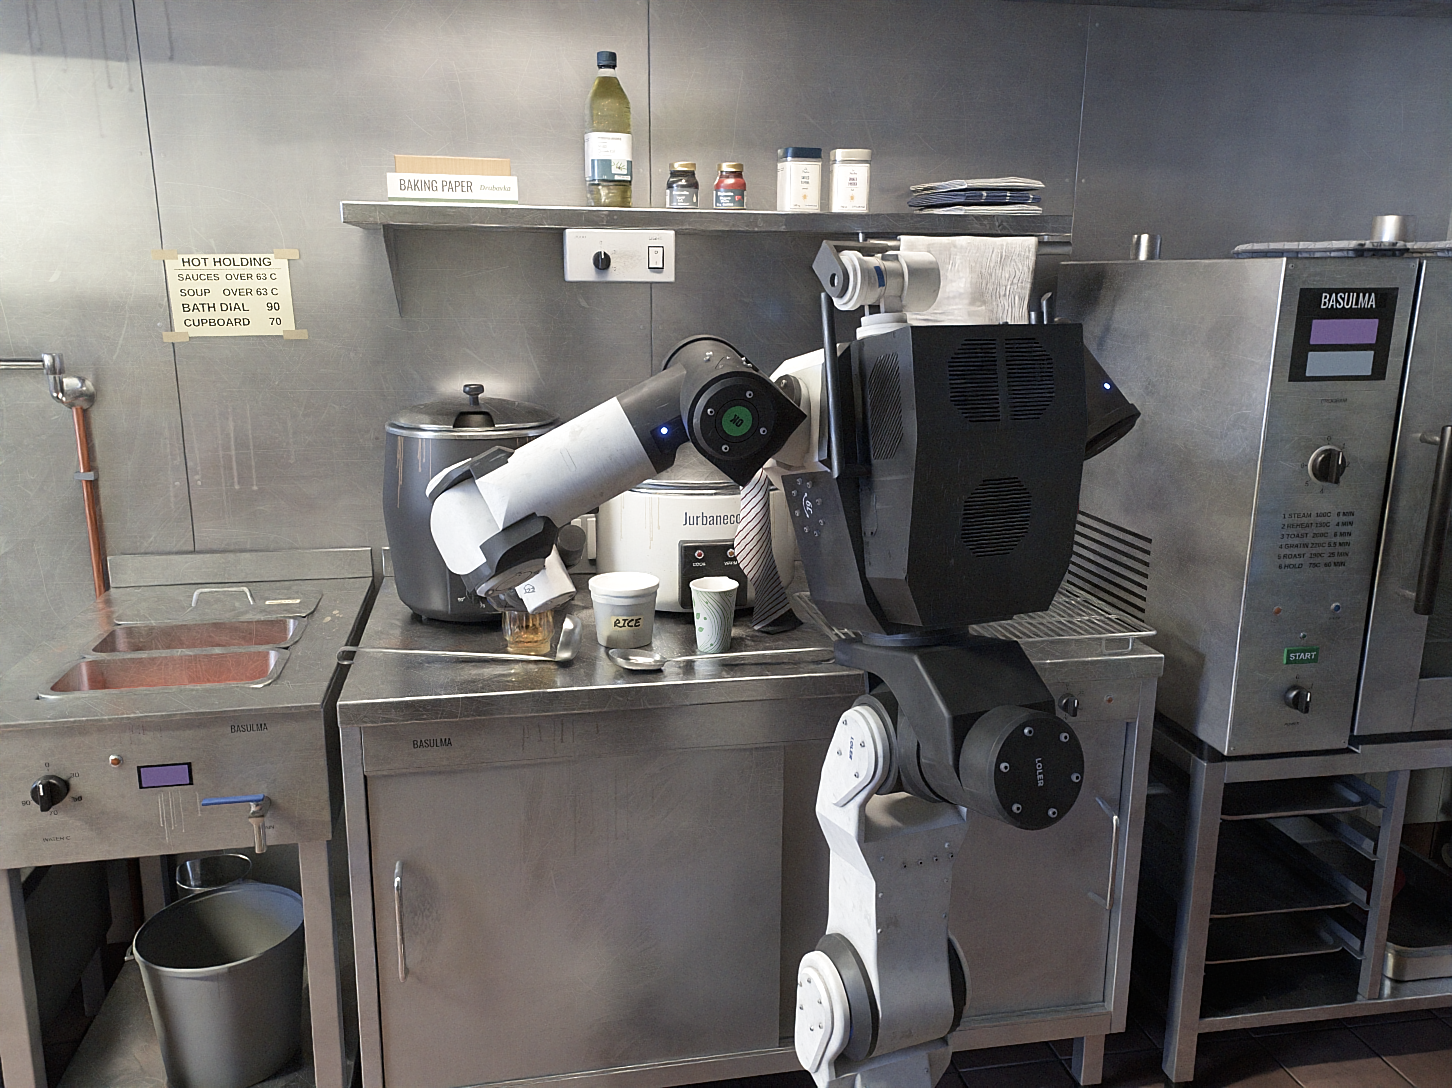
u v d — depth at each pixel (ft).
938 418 3.537
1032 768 3.610
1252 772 6.623
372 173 7.174
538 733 5.719
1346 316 5.831
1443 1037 7.700
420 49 7.068
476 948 5.942
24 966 5.576
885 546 3.738
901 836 4.320
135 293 7.079
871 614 3.895
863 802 4.190
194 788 5.457
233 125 6.972
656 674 5.855
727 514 6.625
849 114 7.641
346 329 7.351
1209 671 6.422
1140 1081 7.211
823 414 3.817
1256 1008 7.079
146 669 6.041
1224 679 6.291
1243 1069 7.343
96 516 7.284
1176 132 8.097
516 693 5.601
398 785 5.664
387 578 7.632
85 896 7.171
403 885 5.787
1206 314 6.335
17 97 6.738
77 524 7.317
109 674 6.012
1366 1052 7.531
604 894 6.011
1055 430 3.711
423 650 5.981
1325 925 7.502
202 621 6.633
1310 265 5.736
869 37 7.554
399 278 7.341
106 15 6.728
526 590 4.722
